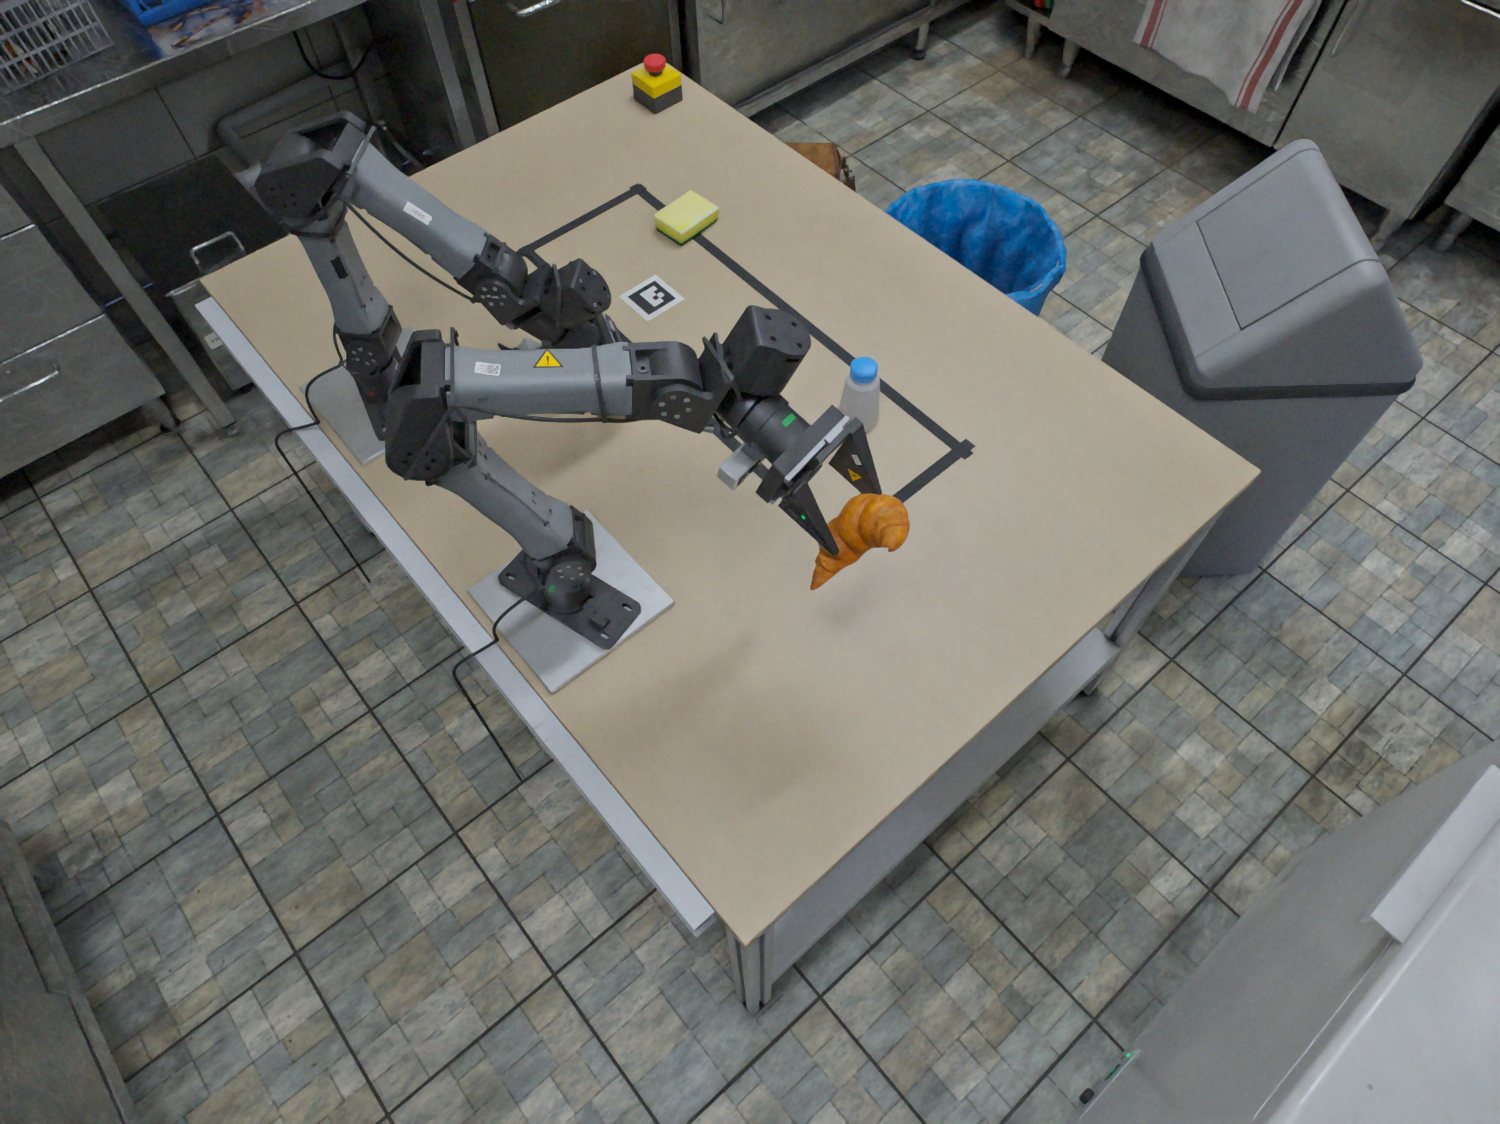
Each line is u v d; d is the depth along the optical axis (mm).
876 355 1486
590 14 2286
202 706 1988
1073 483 1352
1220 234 1622
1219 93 2664
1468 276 2604
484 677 2014
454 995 1691
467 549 1307
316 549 2189
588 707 1183
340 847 1831
